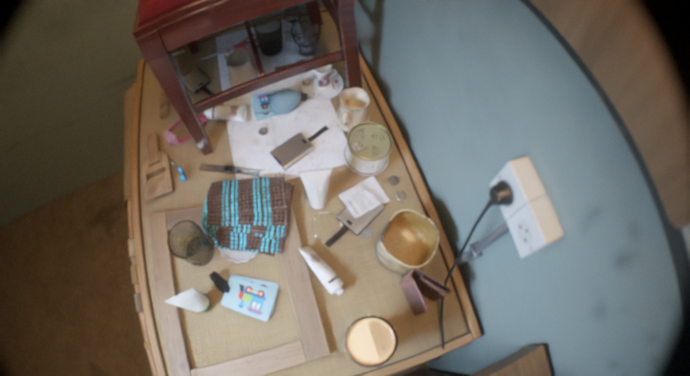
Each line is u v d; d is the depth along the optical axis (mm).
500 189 418
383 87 904
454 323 678
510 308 546
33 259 1330
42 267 1317
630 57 183
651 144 191
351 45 702
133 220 756
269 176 805
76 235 1392
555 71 306
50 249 1358
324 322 684
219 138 852
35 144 1068
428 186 807
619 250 270
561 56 286
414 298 642
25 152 1066
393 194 791
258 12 527
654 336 205
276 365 630
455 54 509
